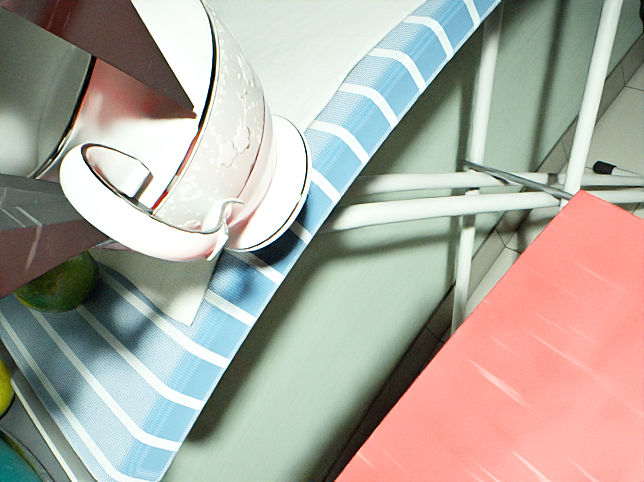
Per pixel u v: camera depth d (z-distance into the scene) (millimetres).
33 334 329
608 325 197
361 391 1120
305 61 275
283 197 181
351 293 933
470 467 206
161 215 132
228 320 263
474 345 215
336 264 864
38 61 120
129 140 113
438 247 1049
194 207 138
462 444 209
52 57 123
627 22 1058
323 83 262
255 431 932
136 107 109
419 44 250
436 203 495
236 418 877
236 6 327
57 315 319
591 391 195
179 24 110
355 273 912
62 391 297
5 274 88
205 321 258
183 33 110
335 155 256
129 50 82
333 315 929
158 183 123
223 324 262
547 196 640
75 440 282
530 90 968
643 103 1174
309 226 270
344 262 876
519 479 198
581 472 191
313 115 257
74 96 143
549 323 205
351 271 901
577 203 211
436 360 220
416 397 220
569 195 623
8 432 338
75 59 134
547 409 200
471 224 759
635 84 1192
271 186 177
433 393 217
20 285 94
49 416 325
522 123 1013
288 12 297
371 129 262
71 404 290
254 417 911
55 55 124
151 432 262
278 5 305
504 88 911
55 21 63
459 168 956
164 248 110
